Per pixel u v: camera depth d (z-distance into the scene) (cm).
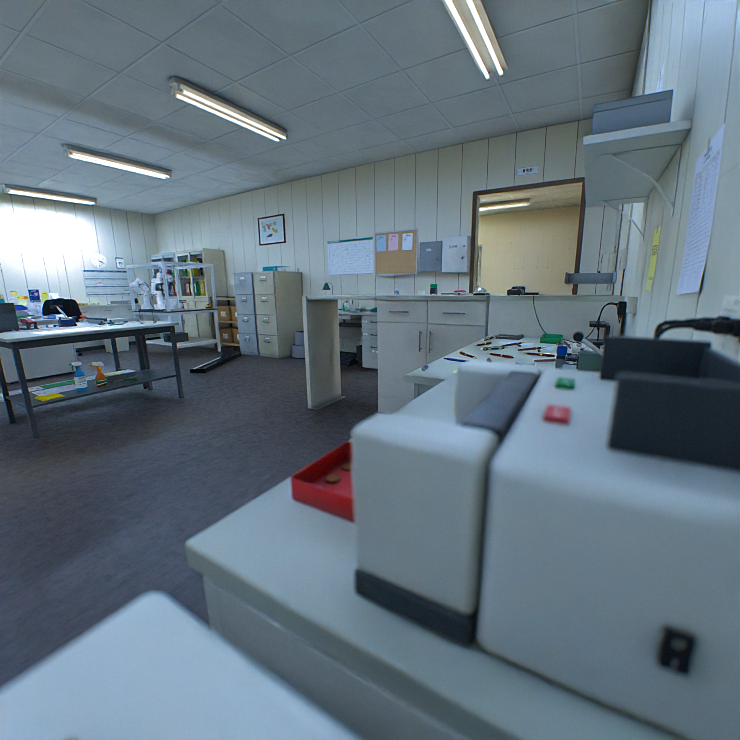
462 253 423.6
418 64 261.1
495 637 22.0
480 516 21.2
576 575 18.6
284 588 29.4
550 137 365.3
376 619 26.4
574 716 19.7
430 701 21.9
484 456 20.7
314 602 28.0
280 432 263.5
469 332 230.8
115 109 312.2
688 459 18.4
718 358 27.3
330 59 253.9
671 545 16.0
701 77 76.2
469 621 23.0
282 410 312.1
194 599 119.0
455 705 20.9
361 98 309.3
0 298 552.9
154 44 230.0
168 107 314.0
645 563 16.7
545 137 367.6
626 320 183.4
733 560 14.9
